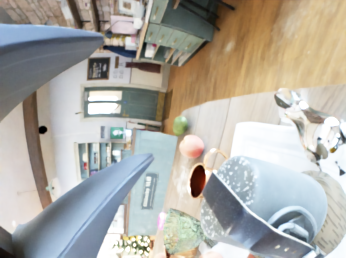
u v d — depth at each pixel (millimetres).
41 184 2363
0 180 1335
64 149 2803
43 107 1648
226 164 56
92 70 1327
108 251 5555
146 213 2230
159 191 1949
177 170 563
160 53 788
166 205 744
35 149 1807
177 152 535
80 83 1553
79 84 1569
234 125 198
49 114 1982
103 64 1237
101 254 5963
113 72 1443
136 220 2319
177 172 566
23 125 1370
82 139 2698
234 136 212
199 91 971
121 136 2686
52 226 51
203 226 85
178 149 520
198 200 428
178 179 564
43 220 61
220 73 527
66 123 2294
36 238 54
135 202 2063
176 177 583
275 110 87
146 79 1613
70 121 2277
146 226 2432
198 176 298
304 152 61
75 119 2265
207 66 596
